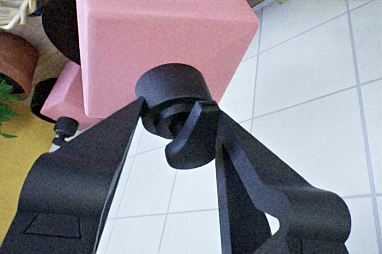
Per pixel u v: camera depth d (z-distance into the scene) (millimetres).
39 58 601
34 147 766
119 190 438
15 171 722
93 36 135
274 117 301
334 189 224
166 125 141
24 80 526
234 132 133
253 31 151
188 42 145
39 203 77
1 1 369
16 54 528
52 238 74
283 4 386
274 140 286
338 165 231
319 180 235
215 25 143
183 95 134
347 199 214
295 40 336
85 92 166
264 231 128
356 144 229
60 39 488
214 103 117
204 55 152
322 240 93
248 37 154
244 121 328
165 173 381
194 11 139
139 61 146
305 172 247
